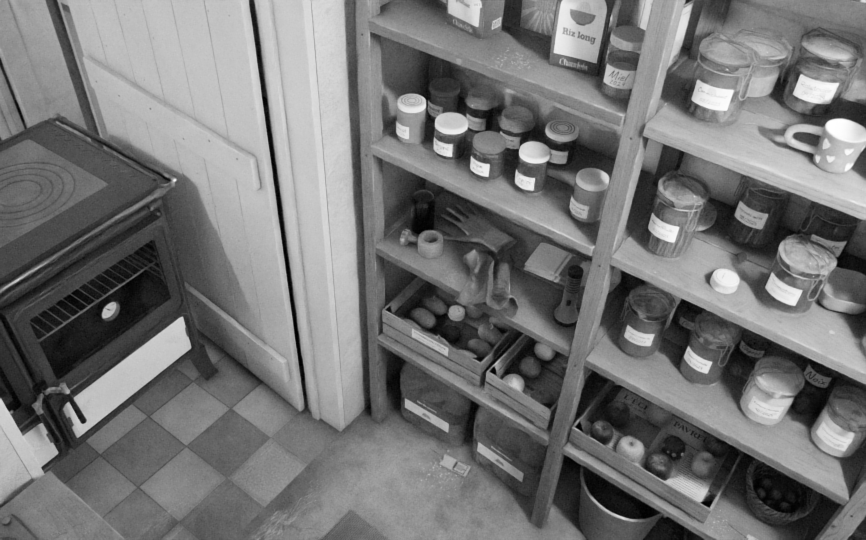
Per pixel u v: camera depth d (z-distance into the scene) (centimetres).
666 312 173.8
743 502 198.1
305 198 199.0
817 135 137.1
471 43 158.9
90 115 286.4
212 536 235.8
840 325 147.3
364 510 243.4
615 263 160.9
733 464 204.8
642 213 171.0
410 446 261.2
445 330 232.6
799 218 166.4
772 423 168.9
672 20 125.3
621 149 144.8
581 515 235.9
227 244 237.0
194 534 236.2
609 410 210.2
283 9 164.4
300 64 170.9
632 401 219.0
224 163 206.4
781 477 203.8
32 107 360.4
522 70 151.2
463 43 158.8
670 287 155.4
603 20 142.6
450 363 223.4
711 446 203.5
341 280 220.9
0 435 144.6
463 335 236.1
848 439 158.7
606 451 200.9
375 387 255.6
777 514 186.3
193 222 245.8
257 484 249.2
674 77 150.7
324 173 191.8
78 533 143.6
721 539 190.4
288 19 165.2
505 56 155.2
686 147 135.6
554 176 180.4
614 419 209.2
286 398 270.9
